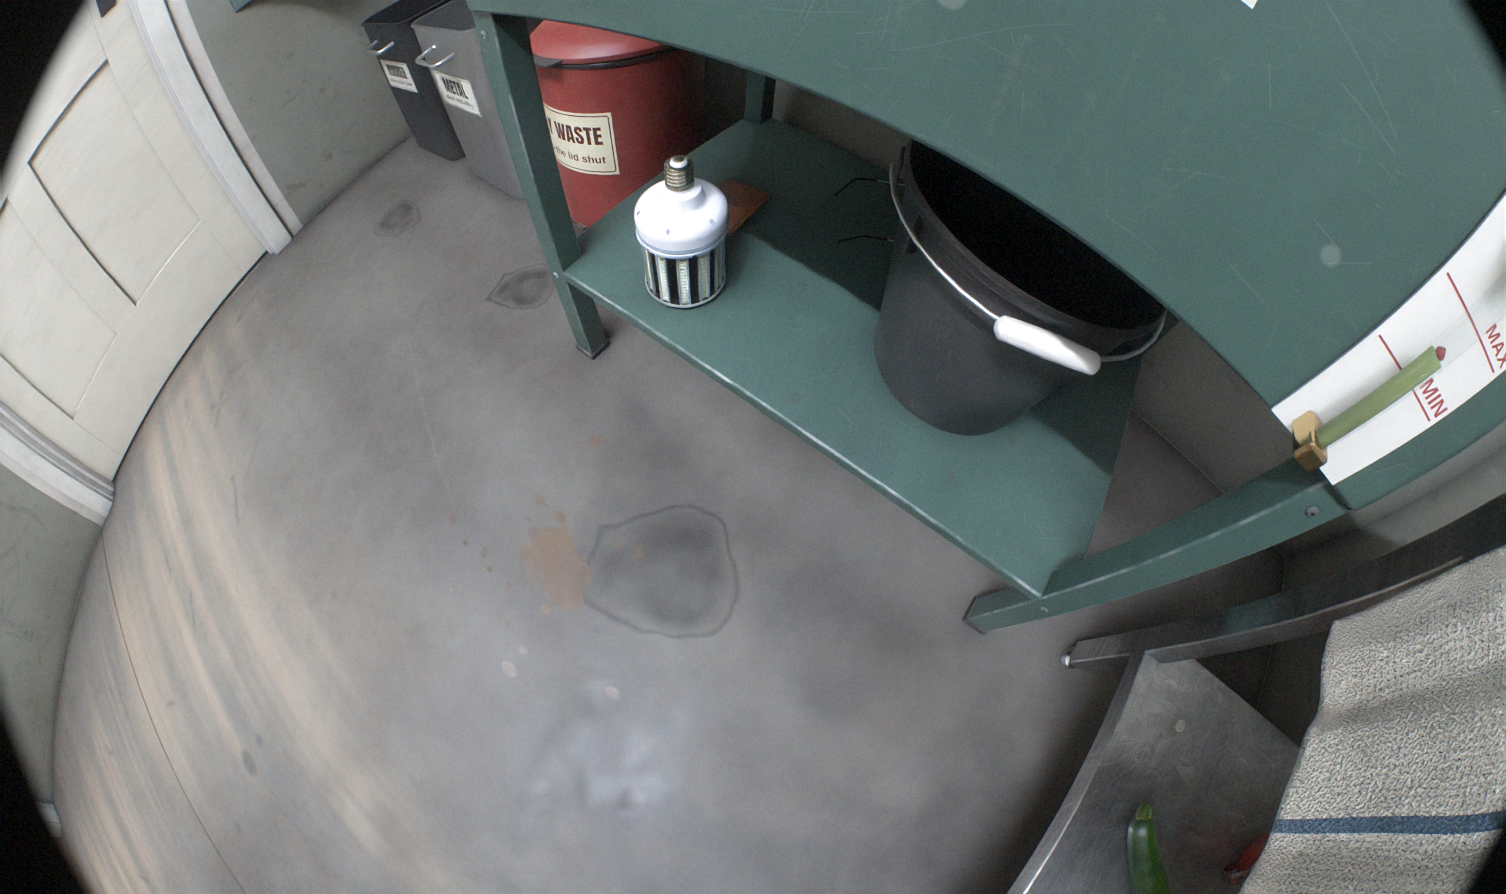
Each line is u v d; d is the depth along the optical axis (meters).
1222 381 0.665
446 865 0.462
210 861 0.293
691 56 0.621
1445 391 0.081
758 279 0.624
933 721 0.624
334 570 0.608
